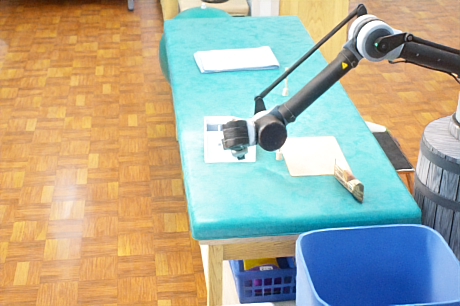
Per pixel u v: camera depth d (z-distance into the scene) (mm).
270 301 2650
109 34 5685
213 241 2344
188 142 2748
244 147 2278
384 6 6337
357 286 2354
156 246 3308
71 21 5941
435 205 2481
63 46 5455
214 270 2424
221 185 2484
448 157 2403
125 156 4021
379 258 2321
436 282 2264
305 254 2266
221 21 3938
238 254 2426
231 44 3633
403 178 3840
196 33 3770
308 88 2272
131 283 3082
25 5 6289
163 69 4479
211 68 3318
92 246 3305
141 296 3010
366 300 2381
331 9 4890
